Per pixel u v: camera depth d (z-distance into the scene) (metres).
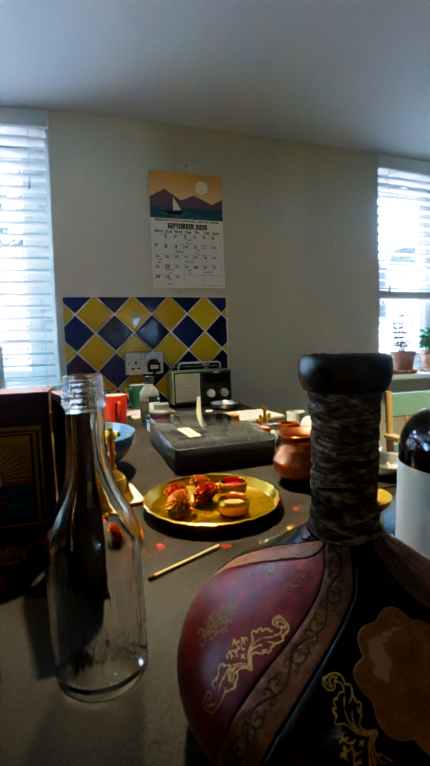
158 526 0.515
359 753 0.149
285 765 0.154
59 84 1.296
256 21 1.059
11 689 0.261
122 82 1.305
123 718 0.240
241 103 1.451
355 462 0.209
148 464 0.794
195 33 1.099
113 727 0.233
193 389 1.528
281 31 1.098
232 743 0.170
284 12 1.029
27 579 0.397
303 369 0.217
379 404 0.214
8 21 1.014
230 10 1.019
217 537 0.480
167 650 0.298
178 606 0.351
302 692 0.170
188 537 0.482
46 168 1.575
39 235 1.504
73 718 0.240
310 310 1.823
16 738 0.225
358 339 1.910
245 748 0.165
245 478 0.648
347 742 0.152
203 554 0.438
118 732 0.230
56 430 0.431
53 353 1.564
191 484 0.613
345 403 0.207
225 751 0.171
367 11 1.024
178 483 0.595
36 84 1.288
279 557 0.228
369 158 1.857
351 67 1.255
